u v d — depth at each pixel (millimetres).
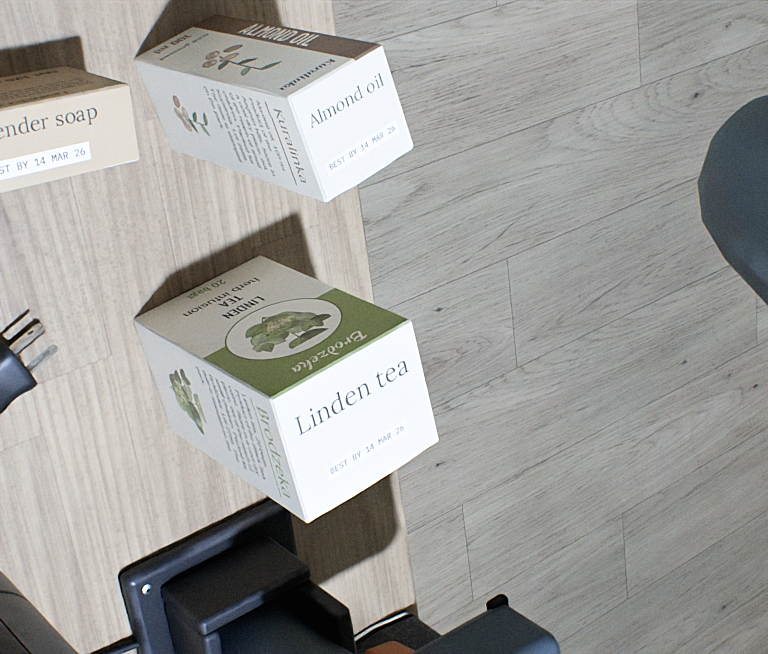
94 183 605
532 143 2028
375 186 1869
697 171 2279
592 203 2144
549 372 2192
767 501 2688
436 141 1913
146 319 632
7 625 427
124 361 640
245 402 566
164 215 631
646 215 2230
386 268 1922
